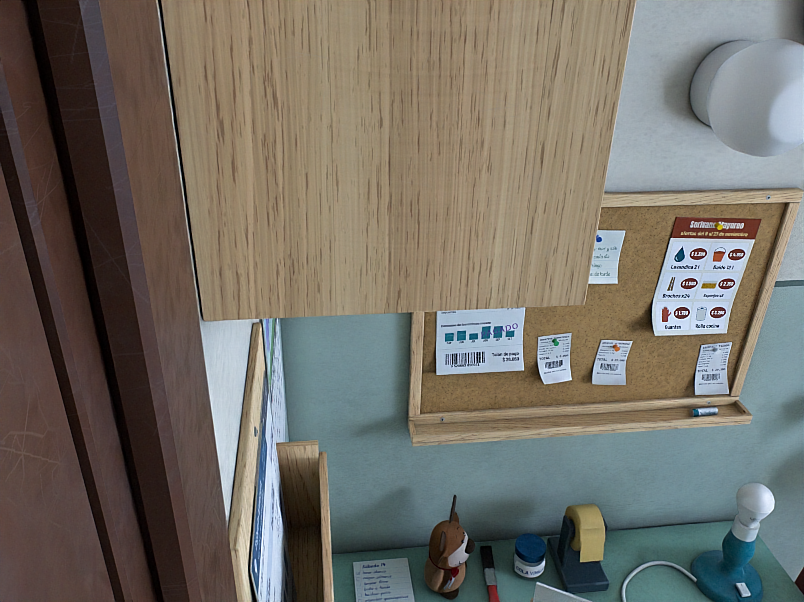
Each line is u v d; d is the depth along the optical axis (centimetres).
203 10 28.1
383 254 34.3
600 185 34.0
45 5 13.9
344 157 31.7
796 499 146.9
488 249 34.9
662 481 139.2
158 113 19.5
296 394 117.8
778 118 87.5
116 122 15.4
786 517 149.3
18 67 13.6
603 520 128.4
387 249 34.2
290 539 72.8
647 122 102.4
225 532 29.2
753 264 115.9
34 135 14.2
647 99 100.7
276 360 86.8
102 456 17.8
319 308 35.3
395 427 124.0
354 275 34.7
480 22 29.7
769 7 96.6
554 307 115.0
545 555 136.7
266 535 51.8
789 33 98.7
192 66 29.1
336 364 116.0
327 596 55.4
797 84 85.8
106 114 15.2
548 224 34.7
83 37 14.3
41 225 14.4
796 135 89.0
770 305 121.4
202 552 23.6
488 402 122.9
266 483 54.9
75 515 16.2
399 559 134.2
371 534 136.0
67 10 14.0
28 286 14.1
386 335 114.5
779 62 86.7
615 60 31.2
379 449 125.9
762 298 118.6
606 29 30.5
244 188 31.8
